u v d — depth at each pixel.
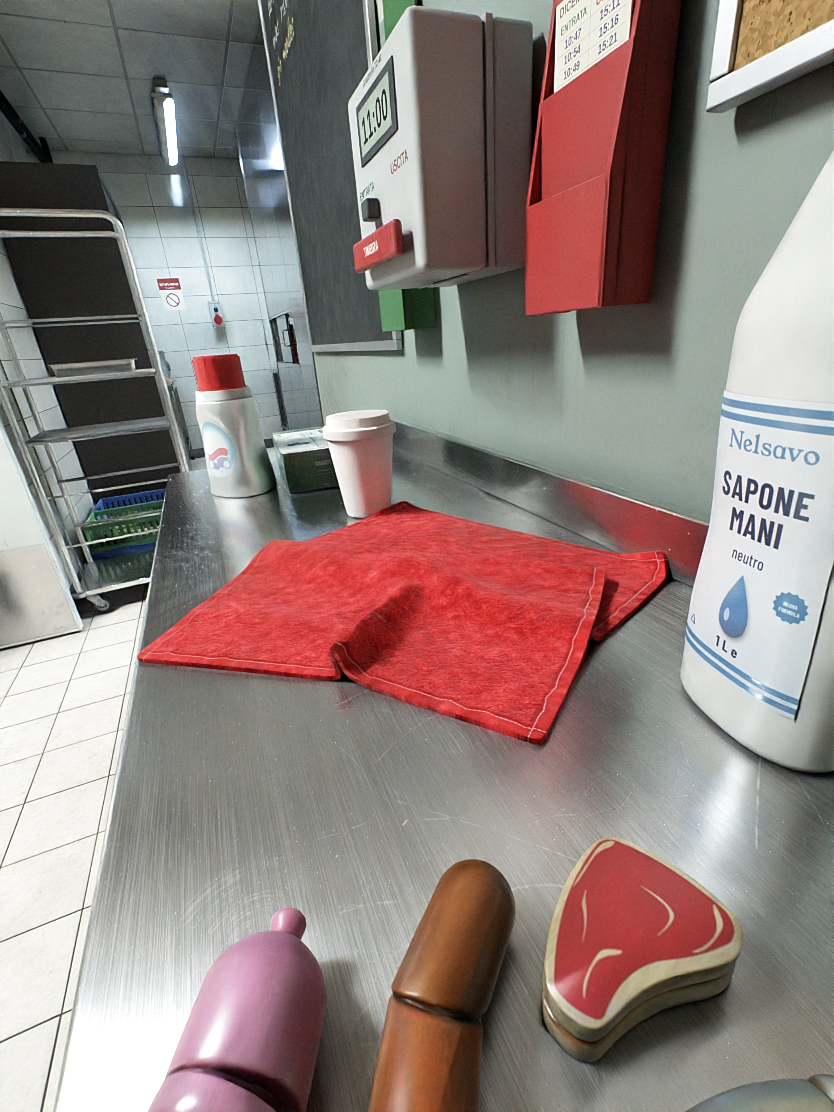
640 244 0.408
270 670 0.355
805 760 0.243
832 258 0.187
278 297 4.215
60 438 2.090
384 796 0.255
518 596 0.398
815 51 0.282
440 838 0.232
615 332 0.483
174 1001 0.182
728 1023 0.165
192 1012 0.151
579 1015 0.152
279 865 0.226
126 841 0.243
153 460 3.255
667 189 0.404
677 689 0.312
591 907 0.179
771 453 0.219
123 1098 0.160
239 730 0.308
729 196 0.362
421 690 0.323
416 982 0.156
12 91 3.453
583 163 0.414
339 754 0.284
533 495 0.609
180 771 0.281
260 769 0.278
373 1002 0.177
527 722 0.290
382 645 0.363
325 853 0.230
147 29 2.904
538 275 0.476
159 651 0.389
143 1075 0.165
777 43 0.301
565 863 0.217
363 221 0.600
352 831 0.239
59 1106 0.160
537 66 0.502
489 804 0.247
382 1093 0.137
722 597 0.260
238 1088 0.131
